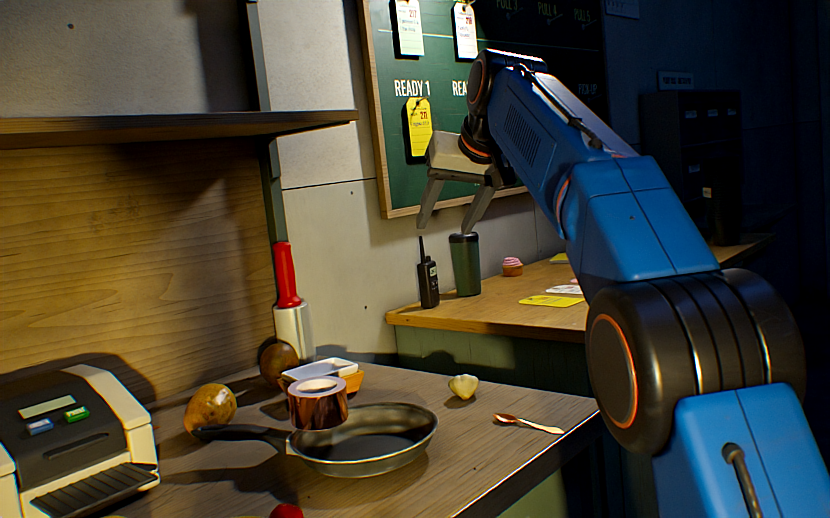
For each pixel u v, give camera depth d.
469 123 0.933
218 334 1.421
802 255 4.882
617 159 0.590
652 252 0.518
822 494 0.419
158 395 1.324
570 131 0.647
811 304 4.754
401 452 0.879
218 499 0.882
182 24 1.374
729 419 0.438
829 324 4.256
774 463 0.426
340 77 1.684
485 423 1.036
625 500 1.549
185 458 1.026
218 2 1.435
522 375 1.560
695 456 0.428
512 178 0.902
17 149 1.143
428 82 1.889
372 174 1.764
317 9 1.631
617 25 2.785
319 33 1.635
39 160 1.168
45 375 0.980
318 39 1.633
